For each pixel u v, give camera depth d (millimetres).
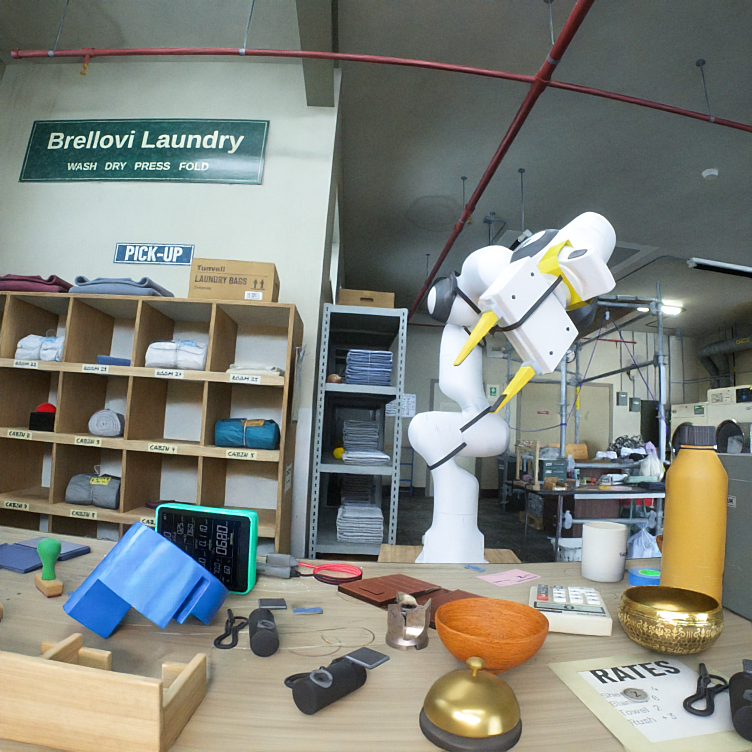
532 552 4514
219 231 2477
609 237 697
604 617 528
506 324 623
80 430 2070
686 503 551
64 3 2087
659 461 4251
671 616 440
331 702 367
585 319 775
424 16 2229
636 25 2117
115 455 2283
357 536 2682
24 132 2453
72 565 652
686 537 544
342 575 761
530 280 631
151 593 434
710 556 528
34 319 2121
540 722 353
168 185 2484
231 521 647
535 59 2469
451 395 1204
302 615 577
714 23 2021
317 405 2543
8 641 402
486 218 4603
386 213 4714
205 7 2175
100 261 2405
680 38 2150
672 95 2590
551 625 543
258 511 2226
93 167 2449
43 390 2234
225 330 2174
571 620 536
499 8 2133
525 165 3634
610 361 8934
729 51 2175
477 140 3354
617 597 667
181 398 2345
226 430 1990
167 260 2432
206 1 2136
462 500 1128
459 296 1127
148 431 2122
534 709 374
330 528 2883
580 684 410
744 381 7771
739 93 2466
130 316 2316
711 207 3900
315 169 2559
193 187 2494
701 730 325
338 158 3148
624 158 3358
